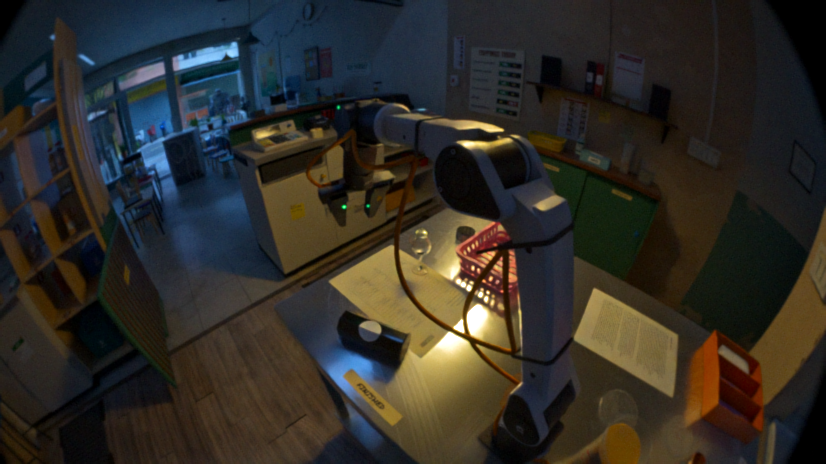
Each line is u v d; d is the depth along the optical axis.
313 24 2.896
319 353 0.486
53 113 0.464
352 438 1.043
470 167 0.207
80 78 0.588
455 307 0.580
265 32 3.854
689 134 0.925
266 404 1.146
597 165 1.351
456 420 0.378
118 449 0.668
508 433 0.298
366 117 0.347
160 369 0.931
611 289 0.593
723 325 0.981
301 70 3.557
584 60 1.255
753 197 0.629
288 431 1.044
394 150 2.149
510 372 0.443
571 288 0.224
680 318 0.471
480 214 0.217
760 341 0.295
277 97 4.151
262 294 1.787
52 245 0.629
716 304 1.032
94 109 2.631
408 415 0.390
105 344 1.040
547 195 0.215
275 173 1.478
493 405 0.394
